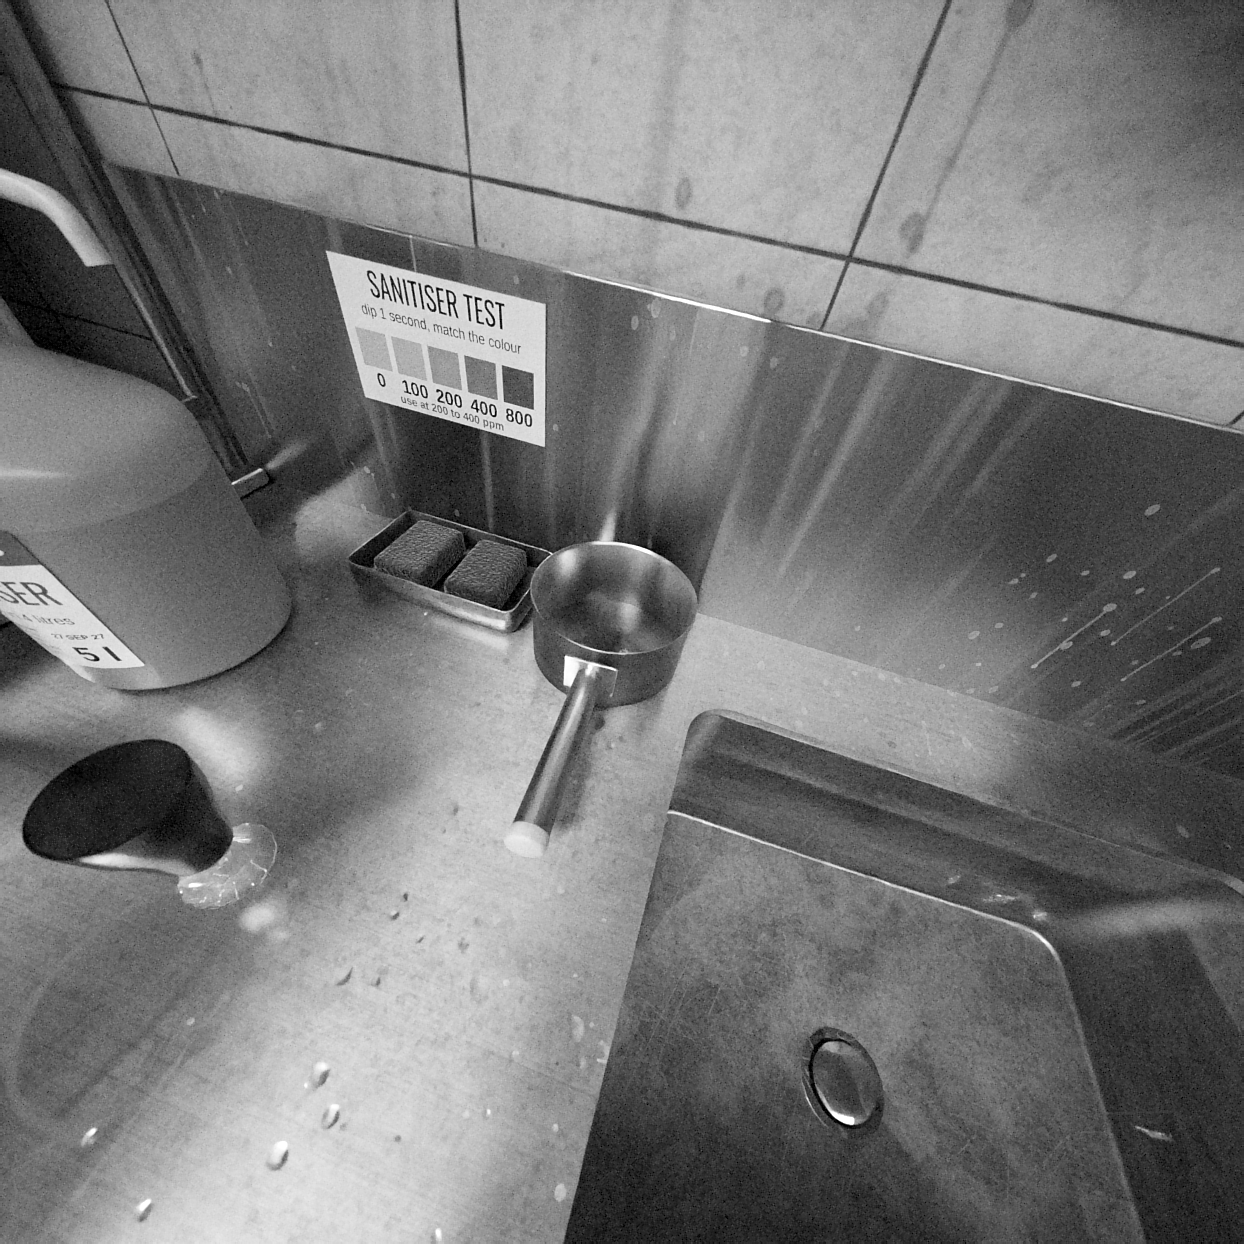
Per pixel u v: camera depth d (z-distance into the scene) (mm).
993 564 418
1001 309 319
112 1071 246
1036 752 486
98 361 575
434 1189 234
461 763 390
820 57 269
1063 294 306
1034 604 433
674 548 507
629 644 505
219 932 292
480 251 367
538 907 325
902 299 331
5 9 350
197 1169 228
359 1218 225
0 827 313
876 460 387
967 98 264
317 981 282
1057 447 345
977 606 451
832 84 274
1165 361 314
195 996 270
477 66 312
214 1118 240
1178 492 342
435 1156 242
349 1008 276
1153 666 441
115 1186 221
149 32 350
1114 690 471
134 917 291
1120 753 502
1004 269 306
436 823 354
